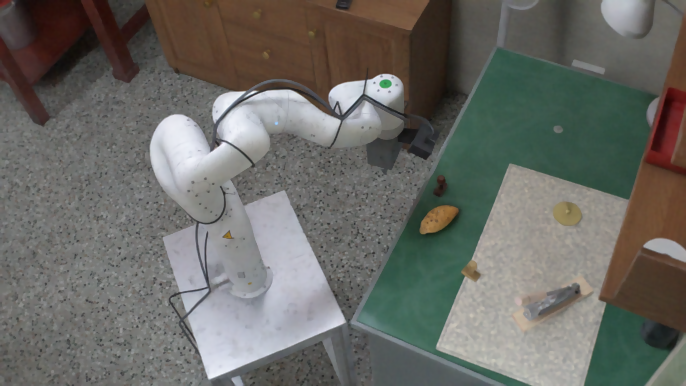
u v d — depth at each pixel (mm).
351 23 2318
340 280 2484
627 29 1588
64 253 2641
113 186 2811
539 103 1928
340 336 1756
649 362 1479
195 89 3089
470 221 1725
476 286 1618
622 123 1865
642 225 1138
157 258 2597
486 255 1663
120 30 3051
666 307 1014
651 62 2354
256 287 1735
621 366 1480
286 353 1692
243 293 1741
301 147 2848
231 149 1221
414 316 1591
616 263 1102
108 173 2852
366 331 1589
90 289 2541
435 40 2544
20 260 2638
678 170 1185
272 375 2299
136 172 2843
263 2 2444
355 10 2269
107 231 2685
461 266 1656
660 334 1445
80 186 2825
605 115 1886
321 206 2674
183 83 3117
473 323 1565
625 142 1827
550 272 1622
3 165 2927
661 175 1192
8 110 3117
